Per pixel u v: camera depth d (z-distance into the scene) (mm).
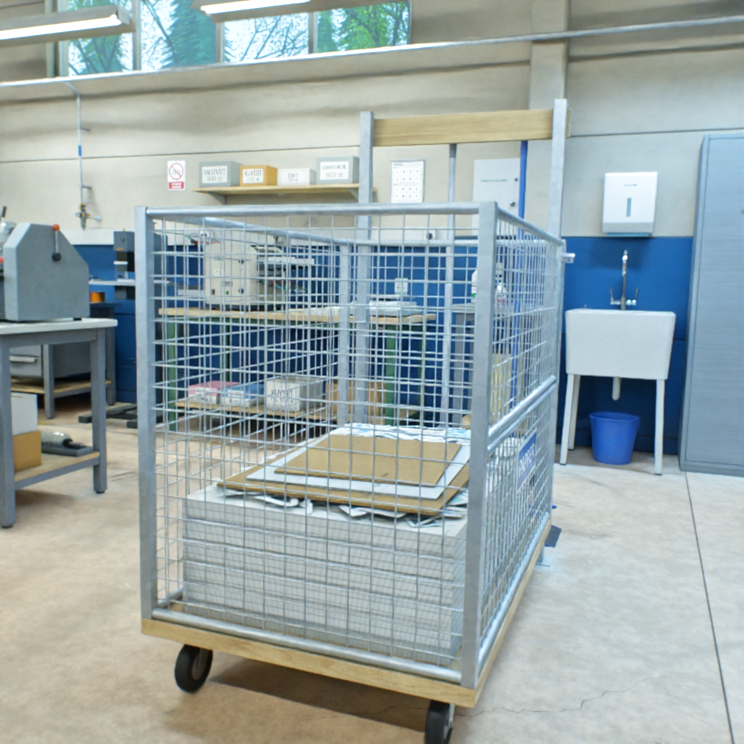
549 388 2374
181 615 1718
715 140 3863
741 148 3825
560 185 2519
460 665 1565
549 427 2486
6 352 2859
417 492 1719
